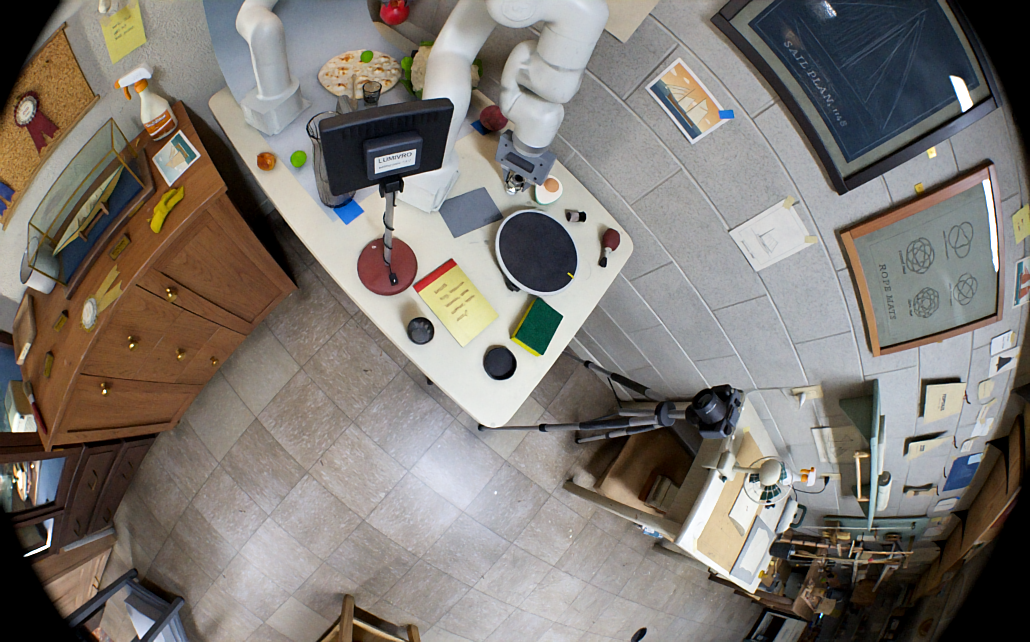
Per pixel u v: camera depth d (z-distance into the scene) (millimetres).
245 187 906
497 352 617
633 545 1420
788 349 688
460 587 1063
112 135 183
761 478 645
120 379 362
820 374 633
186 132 394
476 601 1062
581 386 1528
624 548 1396
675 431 1466
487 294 641
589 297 735
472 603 1053
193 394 778
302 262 1172
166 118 330
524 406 1396
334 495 1003
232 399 928
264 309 965
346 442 1083
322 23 561
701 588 1529
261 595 697
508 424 1349
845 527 736
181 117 387
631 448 1305
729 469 751
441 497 1162
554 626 1132
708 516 727
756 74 348
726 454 777
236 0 292
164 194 351
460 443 1253
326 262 534
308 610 767
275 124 515
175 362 592
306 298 1150
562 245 688
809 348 626
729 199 576
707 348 937
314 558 879
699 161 568
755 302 693
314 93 589
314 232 535
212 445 836
